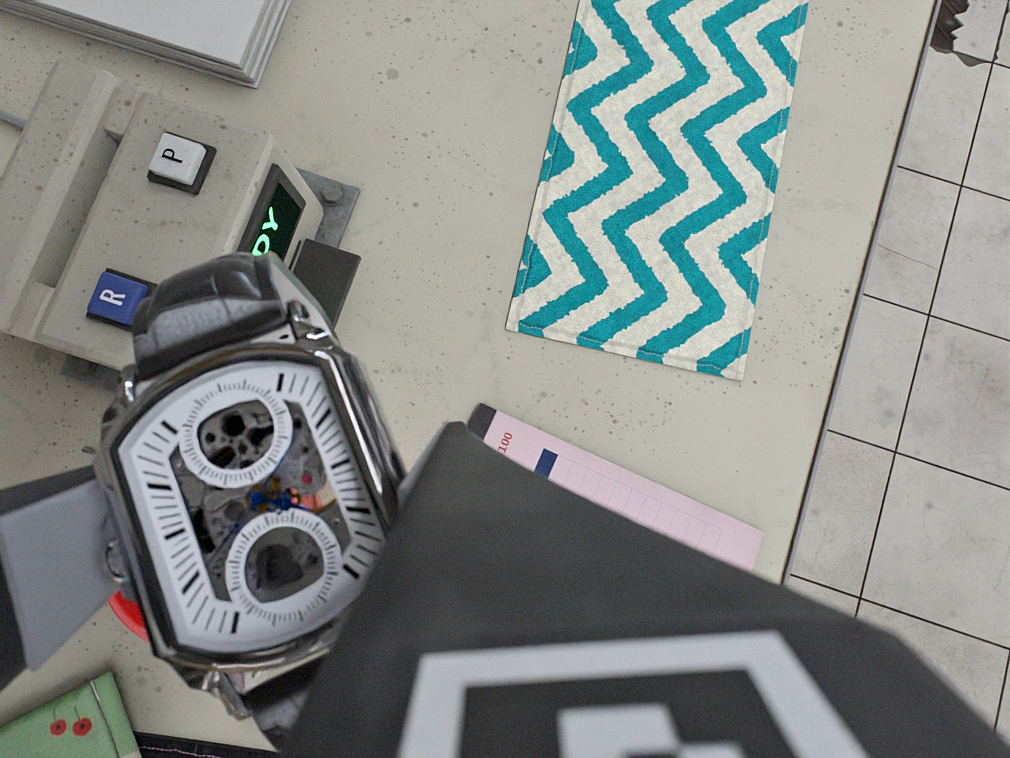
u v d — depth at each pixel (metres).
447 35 0.458
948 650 1.272
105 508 0.087
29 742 0.363
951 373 1.349
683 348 0.427
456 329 0.429
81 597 0.081
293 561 0.086
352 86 0.451
